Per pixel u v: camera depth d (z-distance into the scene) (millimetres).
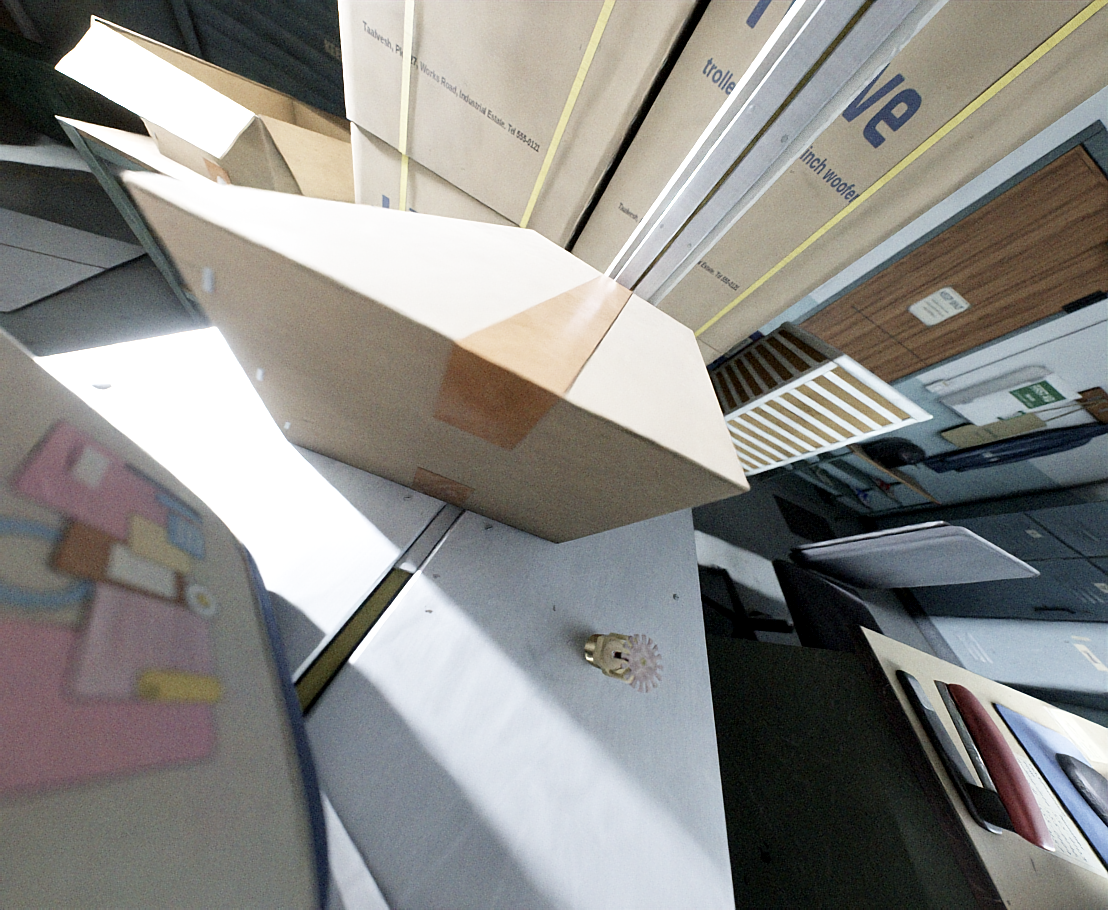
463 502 232
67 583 52
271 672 93
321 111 944
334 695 146
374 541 199
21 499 55
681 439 131
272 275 94
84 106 1180
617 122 412
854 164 393
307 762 88
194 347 232
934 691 385
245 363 142
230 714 66
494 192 512
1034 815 260
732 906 161
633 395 140
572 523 214
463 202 537
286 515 186
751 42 339
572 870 143
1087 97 317
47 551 53
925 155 373
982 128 348
